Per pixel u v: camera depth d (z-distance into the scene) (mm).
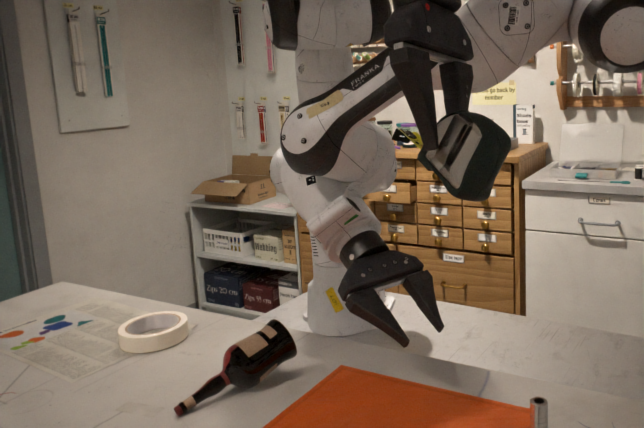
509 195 2279
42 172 2538
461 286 2435
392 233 2546
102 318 1048
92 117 2710
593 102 2475
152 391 799
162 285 3117
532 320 1235
